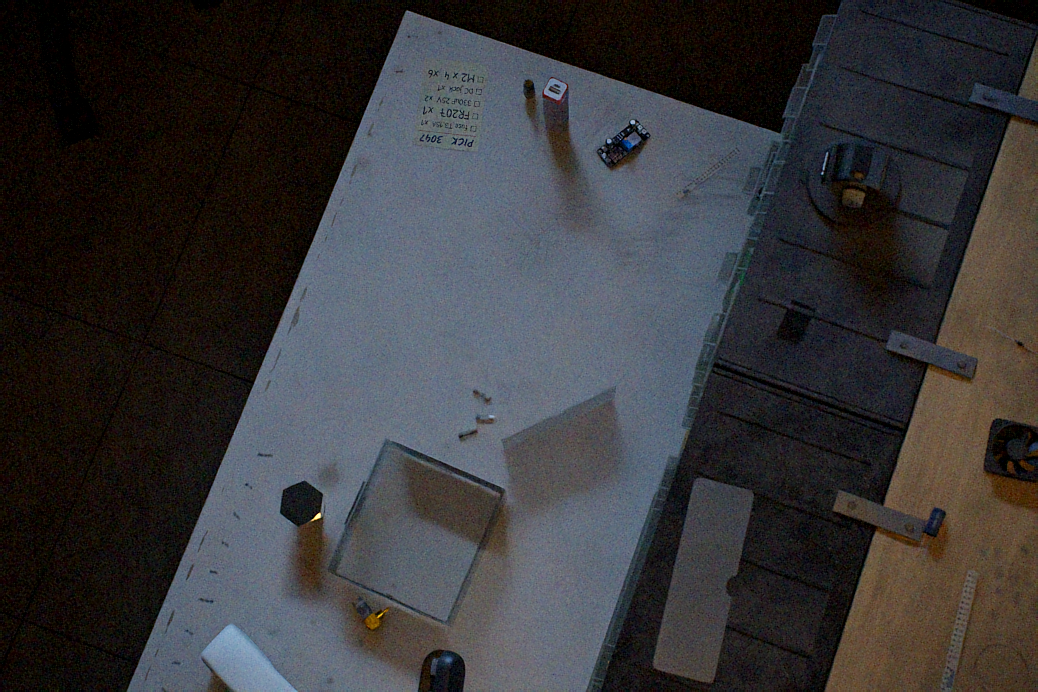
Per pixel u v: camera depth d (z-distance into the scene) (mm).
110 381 2600
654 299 1810
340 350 1817
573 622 1735
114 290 2635
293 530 1774
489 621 1740
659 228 1829
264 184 2662
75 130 2651
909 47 1322
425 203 1850
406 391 1802
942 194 1292
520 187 1848
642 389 1788
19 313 2634
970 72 1314
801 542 1237
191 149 2682
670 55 2674
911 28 1325
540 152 1857
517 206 1844
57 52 2615
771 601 1228
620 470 1769
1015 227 1283
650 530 1753
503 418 1789
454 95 1877
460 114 1871
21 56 2736
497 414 1791
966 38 1320
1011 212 1286
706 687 1216
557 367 1799
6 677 2504
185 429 2576
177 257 2642
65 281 2643
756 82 2656
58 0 2624
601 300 1813
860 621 1221
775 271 1286
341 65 2702
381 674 1734
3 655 2512
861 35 1326
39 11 2622
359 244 1843
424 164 1861
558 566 1749
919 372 1261
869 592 1226
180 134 2689
